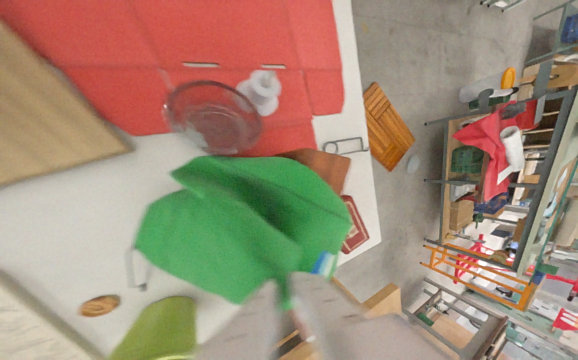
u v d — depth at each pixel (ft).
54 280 0.484
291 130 0.687
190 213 0.428
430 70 4.528
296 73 0.642
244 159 0.487
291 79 0.638
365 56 3.512
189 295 0.671
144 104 0.474
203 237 0.397
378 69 3.743
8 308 0.439
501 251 5.312
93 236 0.499
